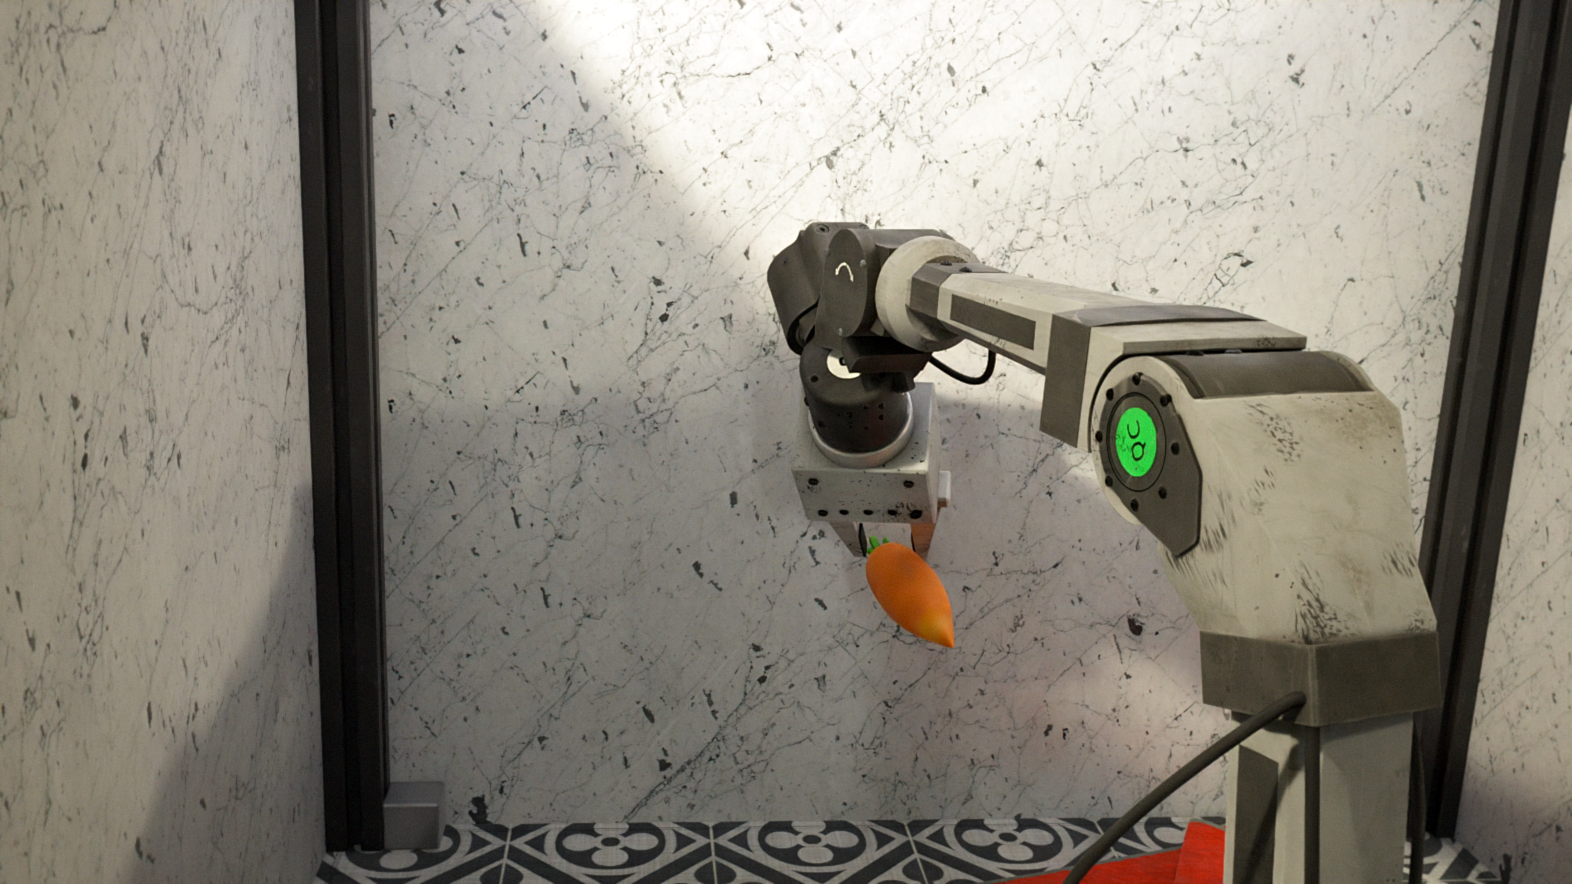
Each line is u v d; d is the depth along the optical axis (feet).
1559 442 3.234
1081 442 1.709
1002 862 3.423
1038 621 3.520
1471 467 3.389
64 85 1.764
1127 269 3.336
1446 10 3.264
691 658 3.460
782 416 3.342
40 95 1.694
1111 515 3.474
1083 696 3.578
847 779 3.572
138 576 2.055
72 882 1.828
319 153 2.989
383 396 3.247
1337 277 3.387
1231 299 3.376
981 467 3.415
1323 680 1.415
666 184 3.196
